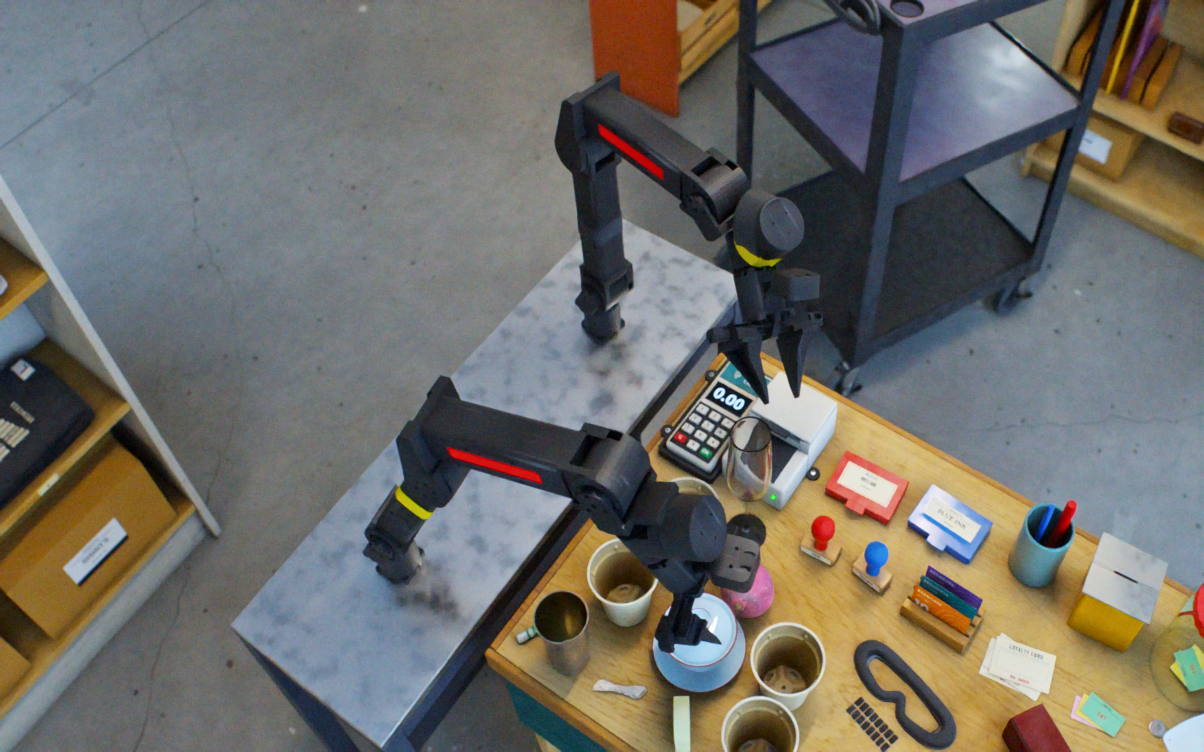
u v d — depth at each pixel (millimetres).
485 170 3158
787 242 1225
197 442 2559
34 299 1918
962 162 2290
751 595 1353
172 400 2623
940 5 1945
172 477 2250
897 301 2701
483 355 1666
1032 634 1422
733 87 3446
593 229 1496
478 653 2093
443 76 3399
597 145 1385
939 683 1375
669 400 2730
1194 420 2819
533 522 1509
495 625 2129
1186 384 2886
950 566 1471
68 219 2958
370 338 2776
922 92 2414
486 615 1437
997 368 2865
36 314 2000
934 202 2916
